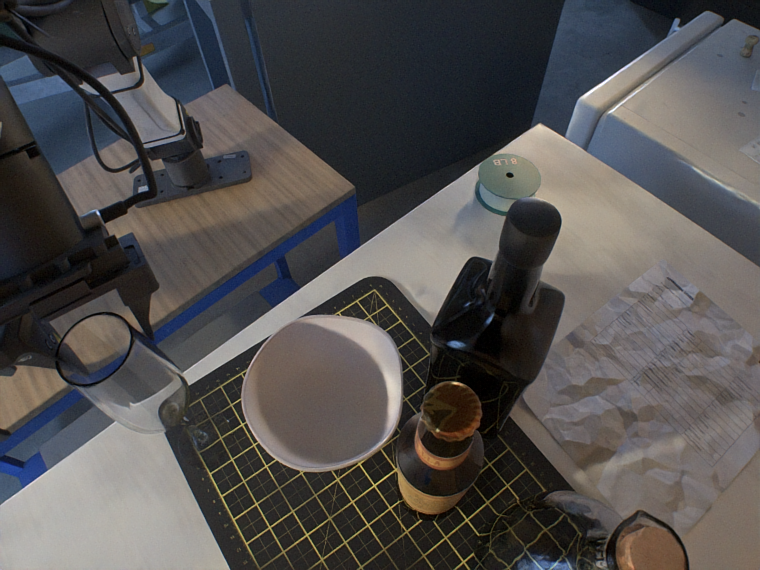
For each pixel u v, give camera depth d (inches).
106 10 14.88
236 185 30.05
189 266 26.66
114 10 14.95
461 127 70.01
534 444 17.90
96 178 30.99
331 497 17.07
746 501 16.41
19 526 16.59
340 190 29.50
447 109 65.44
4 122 8.29
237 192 29.70
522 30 61.36
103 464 17.88
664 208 24.39
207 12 42.43
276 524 16.58
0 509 16.92
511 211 10.38
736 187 26.77
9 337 9.12
